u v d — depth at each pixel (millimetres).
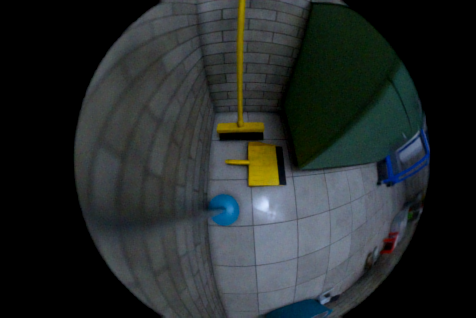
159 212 182
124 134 97
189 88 332
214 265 414
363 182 645
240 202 568
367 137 250
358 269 302
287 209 566
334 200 589
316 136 394
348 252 421
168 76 191
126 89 75
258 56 415
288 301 285
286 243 490
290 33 274
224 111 782
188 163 374
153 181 181
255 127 612
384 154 450
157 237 146
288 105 639
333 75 229
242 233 506
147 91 134
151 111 165
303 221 540
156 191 187
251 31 281
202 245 379
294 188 613
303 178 637
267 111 810
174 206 253
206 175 581
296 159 636
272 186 611
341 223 525
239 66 338
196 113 434
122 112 83
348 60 142
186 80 295
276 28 259
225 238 488
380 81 76
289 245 485
